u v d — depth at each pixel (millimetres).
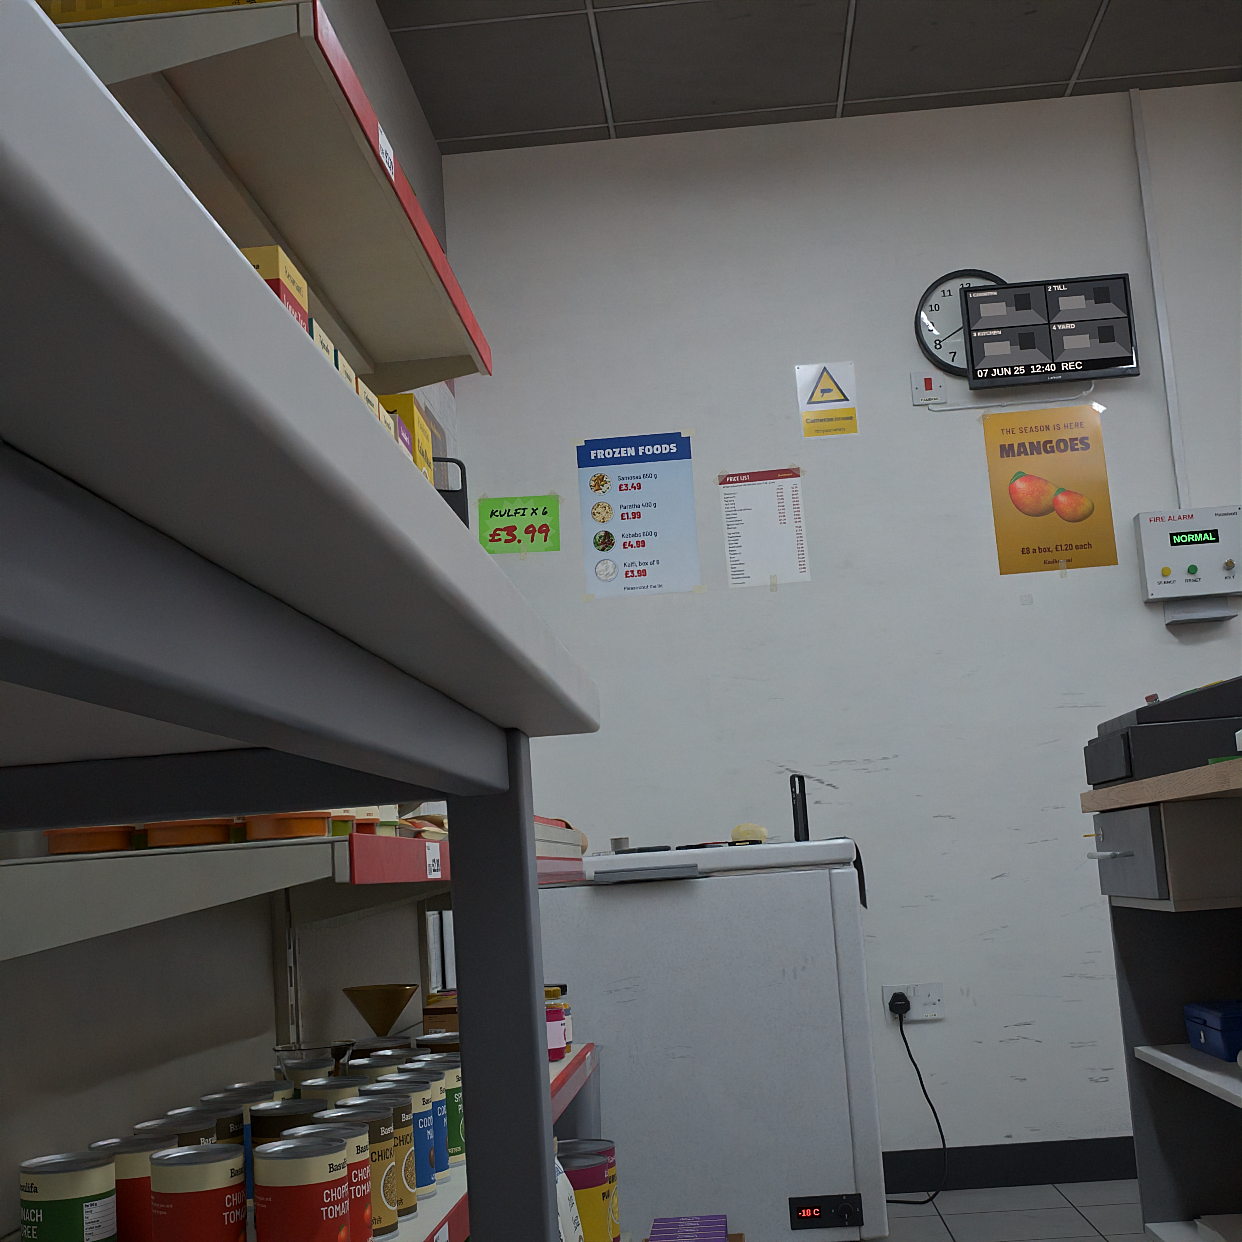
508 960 759
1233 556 4201
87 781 790
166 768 788
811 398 4390
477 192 4534
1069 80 4366
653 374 4429
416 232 1849
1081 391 4347
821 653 4295
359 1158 1412
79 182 182
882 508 4338
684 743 4286
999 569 4294
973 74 4296
